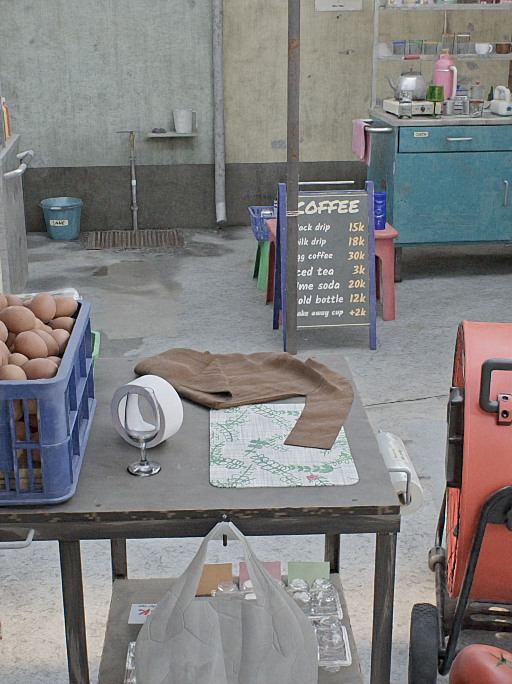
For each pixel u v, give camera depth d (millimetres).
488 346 2224
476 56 5534
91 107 6481
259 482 1505
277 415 1745
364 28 6525
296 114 3985
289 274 4191
